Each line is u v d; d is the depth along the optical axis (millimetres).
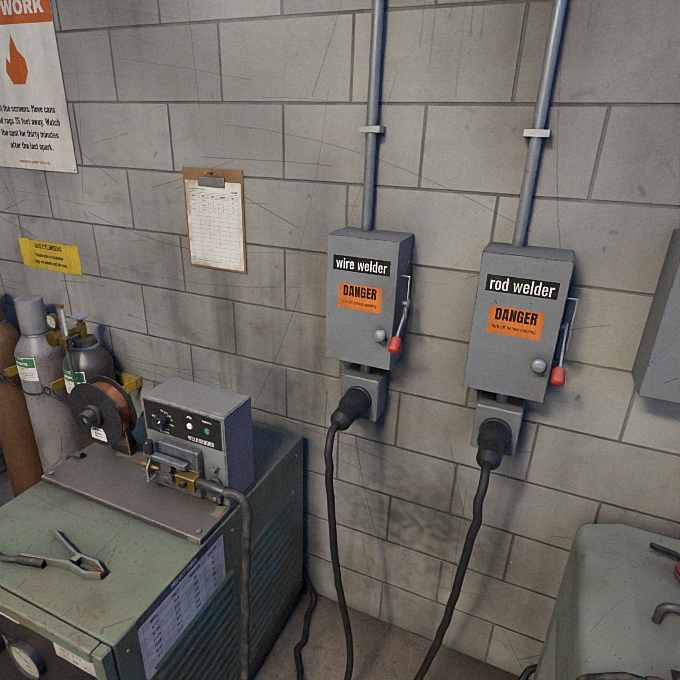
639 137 1053
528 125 1129
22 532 1225
